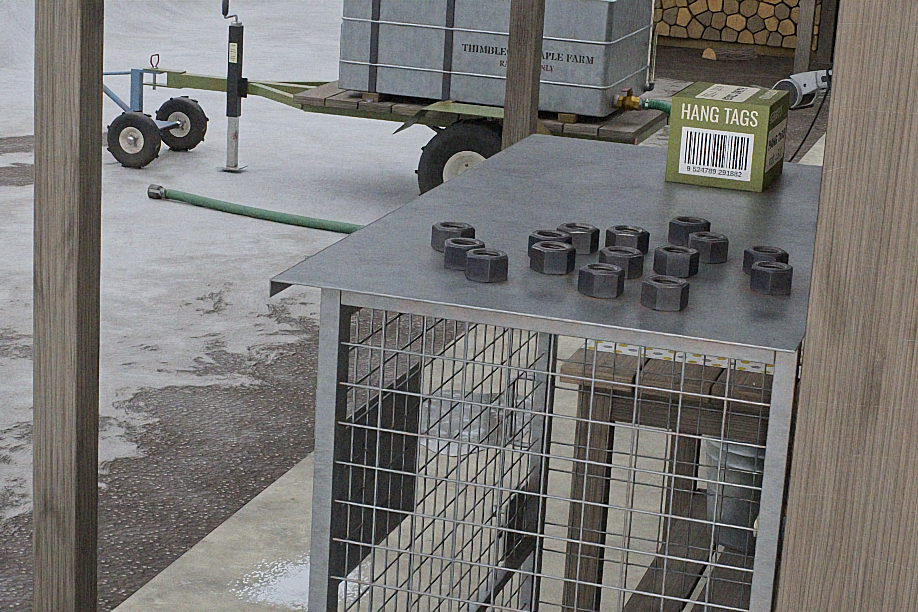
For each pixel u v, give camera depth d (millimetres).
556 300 2294
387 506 2653
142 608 4374
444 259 2413
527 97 6702
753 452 4168
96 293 3830
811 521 2201
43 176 3720
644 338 2225
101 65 3726
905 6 2046
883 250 2109
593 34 8086
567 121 8181
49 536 3896
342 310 2339
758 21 14100
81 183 3712
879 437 2156
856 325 2136
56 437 3840
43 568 3918
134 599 4418
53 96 3676
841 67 2079
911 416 2140
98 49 3706
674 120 2993
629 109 8244
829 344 2150
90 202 3757
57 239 3741
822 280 2136
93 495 3931
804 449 2185
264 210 8140
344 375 2385
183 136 9427
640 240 2524
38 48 3663
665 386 3490
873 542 2185
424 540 4859
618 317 2237
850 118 2088
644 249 2536
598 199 2861
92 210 3769
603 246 2574
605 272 2310
